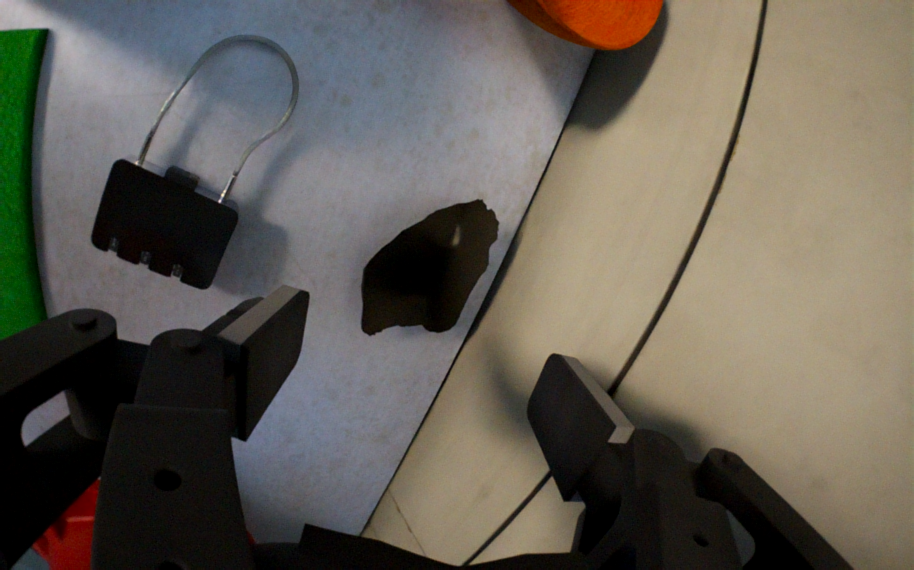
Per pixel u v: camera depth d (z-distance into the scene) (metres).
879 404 0.057
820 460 0.072
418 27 0.136
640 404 0.143
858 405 0.065
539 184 0.218
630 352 0.154
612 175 0.177
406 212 0.176
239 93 0.114
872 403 0.060
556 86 0.186
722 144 0.128
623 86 0.175
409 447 0.273
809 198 0.094
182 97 0.102
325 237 0.161
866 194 0.071
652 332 0.147
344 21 0.120
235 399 0.054
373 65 0.136
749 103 0.116
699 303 0.131
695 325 0.130
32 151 0.072
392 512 0.275
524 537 0.171
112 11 0.070
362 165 0.154
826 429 0.074
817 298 0.088
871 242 0.070
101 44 0.074
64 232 0.093
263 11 0.103
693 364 0.127
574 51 0.181
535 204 0.218
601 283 0.173
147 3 0.077
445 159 0.174
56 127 0.076
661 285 0.147
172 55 0.093
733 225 0.122
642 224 0.159
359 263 0.176
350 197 0.158
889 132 0.059
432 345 0.227
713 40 0.129
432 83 0.152
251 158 0.128
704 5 0.131
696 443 0.117
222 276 0.142
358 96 0.139
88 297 0.108
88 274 0.105
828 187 0.086
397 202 0.171
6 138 0.060
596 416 0.066
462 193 0.188
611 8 0.143
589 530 0.053
